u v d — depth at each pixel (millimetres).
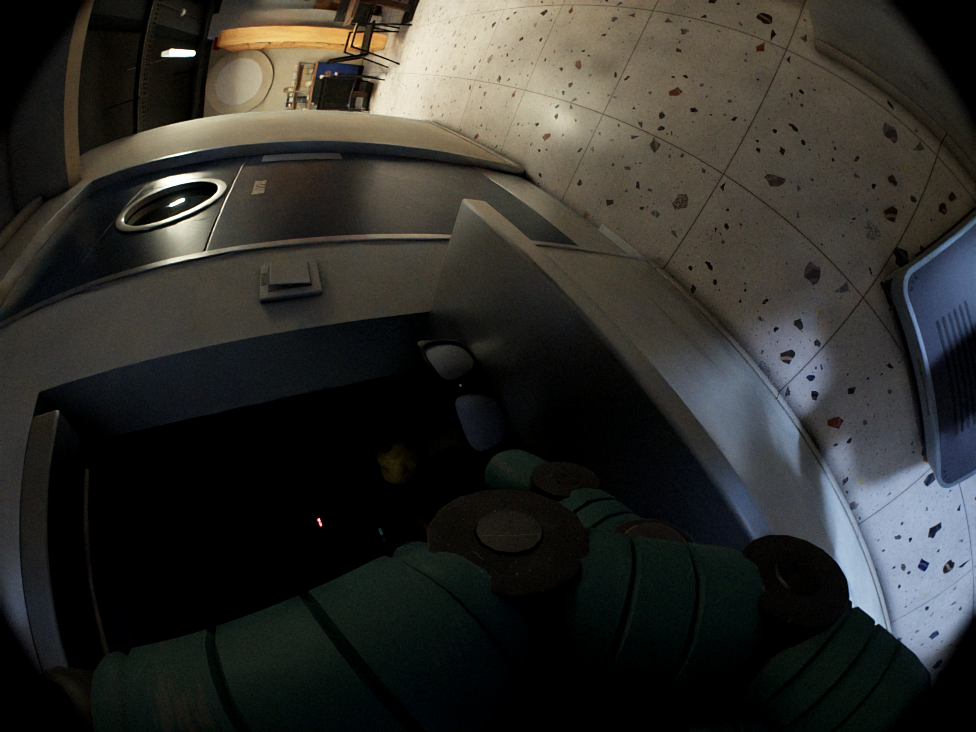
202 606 1268
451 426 407
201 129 856
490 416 290
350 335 366
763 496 388
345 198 668
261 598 2122
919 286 192
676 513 165
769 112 502
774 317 714
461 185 1005
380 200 712
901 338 306
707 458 151
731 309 836
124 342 200
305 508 2996
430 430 473
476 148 1548
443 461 403
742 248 755
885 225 315
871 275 402
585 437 223
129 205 386
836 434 558
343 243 456
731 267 804
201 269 314
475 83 1593
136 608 565
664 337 618
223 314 286
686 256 931
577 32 917
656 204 969
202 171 601
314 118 1287
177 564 1226
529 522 51
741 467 418
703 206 826
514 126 1437
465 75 1651
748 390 637
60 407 126
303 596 2345
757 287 744
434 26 1802
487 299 292
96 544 110
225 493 2657
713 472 145
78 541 83
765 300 729
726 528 135
